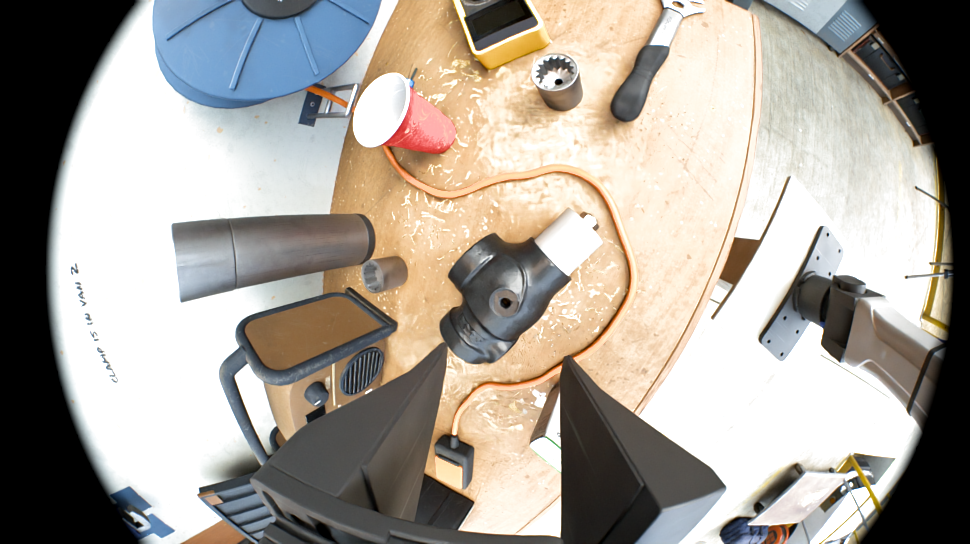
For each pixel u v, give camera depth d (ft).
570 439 0.265
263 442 1.164
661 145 0.715
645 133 0.728
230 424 0.903
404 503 0.187
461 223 1.038
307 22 0.449
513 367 1.057
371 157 1.175
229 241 0.572
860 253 1.587
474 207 1.006
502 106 0.893
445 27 0.909
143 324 0.402
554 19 0.739
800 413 2.334
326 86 0.961
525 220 0.939
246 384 1.036
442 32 0.919
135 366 0.328
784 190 0.667
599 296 0.882
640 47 0.654
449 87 0.958
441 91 0.975
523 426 1.091
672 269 0.771
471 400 1.138
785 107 1.950
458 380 1.181
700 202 0.698
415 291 1.186
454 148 0.996
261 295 1.073
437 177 1.047
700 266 0.730
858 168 1.335
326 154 1.172
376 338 1.108
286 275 0.839
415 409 0.224
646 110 0.708
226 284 0.585
